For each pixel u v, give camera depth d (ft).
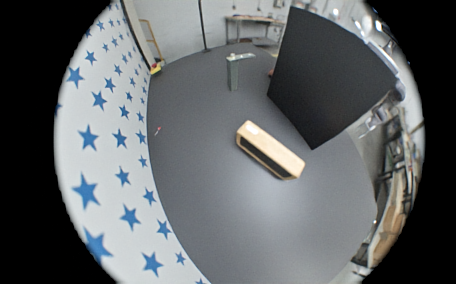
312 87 0.731
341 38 0.280
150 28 3.034
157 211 0.688
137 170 0.700
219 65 1.681
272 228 0.765
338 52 0.366
